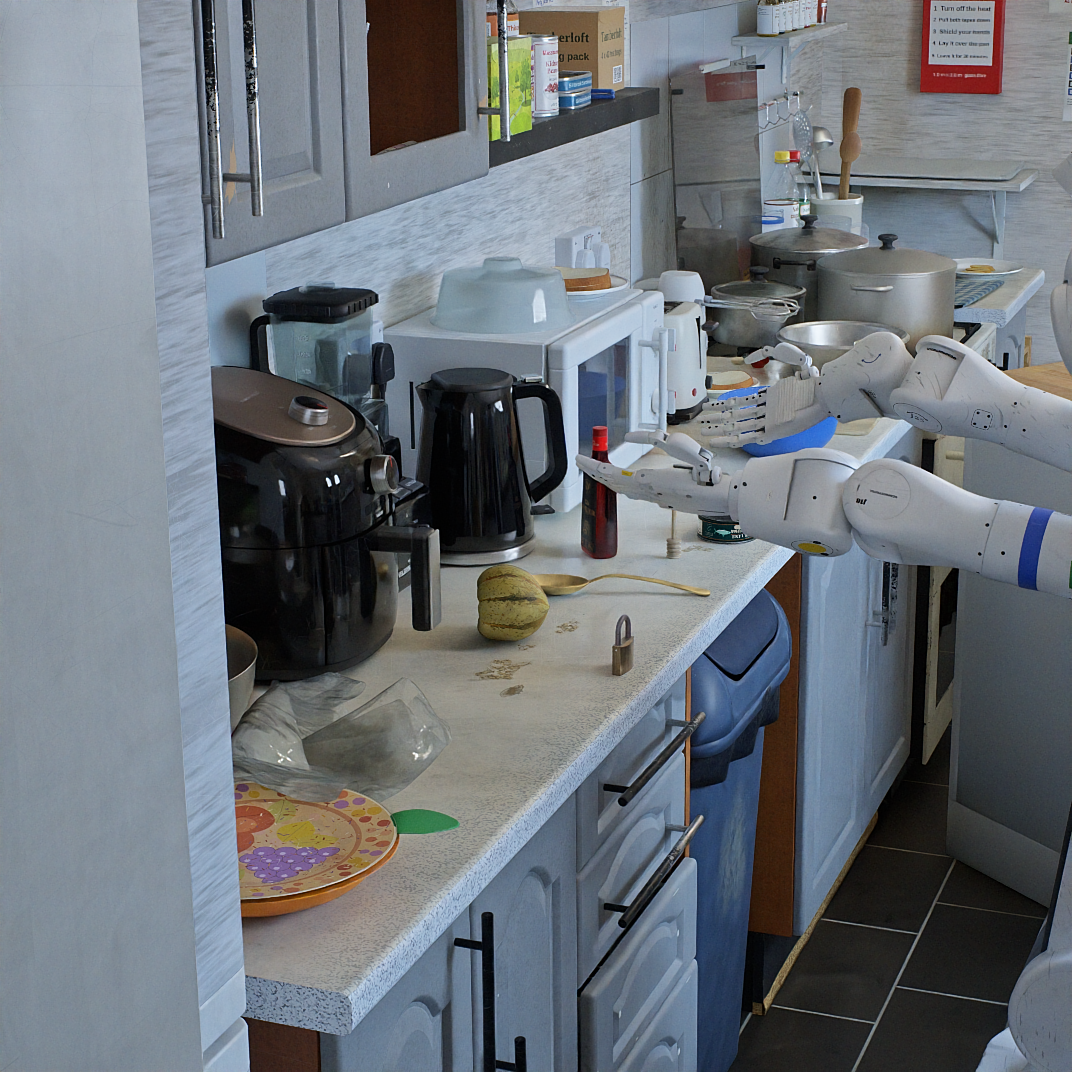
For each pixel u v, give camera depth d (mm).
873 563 3790
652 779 2695
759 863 3546
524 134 3018
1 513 734
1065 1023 2471
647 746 2666
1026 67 5291
